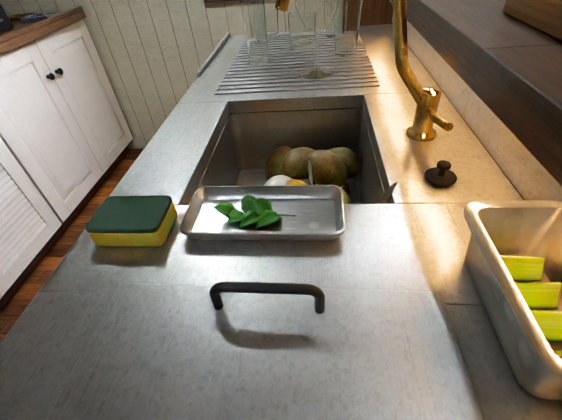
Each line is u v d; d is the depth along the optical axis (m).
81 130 1.870
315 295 0.289
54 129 1.677
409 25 0.904
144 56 2.022
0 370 0.305
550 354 0.211
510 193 0.423
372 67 0.810
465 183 0.445
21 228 1.491
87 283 0.374
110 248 0.413
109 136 2.126
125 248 0.410
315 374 0.268
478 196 0.424
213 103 0.730
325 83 0.750
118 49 2.008
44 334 0.329
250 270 0.366
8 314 1.450
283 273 0.359
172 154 0.576
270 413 0.250
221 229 0.416
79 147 1.857
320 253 0.375
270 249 0.387
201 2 1.797
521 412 0.244
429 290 0.327
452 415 0.238
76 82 1.832
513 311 0.235
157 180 0.519
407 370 0.264
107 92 2.103
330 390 0.258
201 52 1.974
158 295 0.341
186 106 0.731
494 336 0.287
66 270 0.392
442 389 0.251
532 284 0.291
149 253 0.400
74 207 1.815
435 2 0.486
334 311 0.309
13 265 1.449
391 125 0.583
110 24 1.917
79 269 0.391
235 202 0.454
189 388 0.269
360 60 0.855
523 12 0.364
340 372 0.267
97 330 0.317
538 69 0.267
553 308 0.294
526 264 0.315
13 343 0.325
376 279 0.342
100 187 2.138
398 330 0.290
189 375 0.277
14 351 0.318
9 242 1.433
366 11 1.689
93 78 1.972
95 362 0.293
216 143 0.651
